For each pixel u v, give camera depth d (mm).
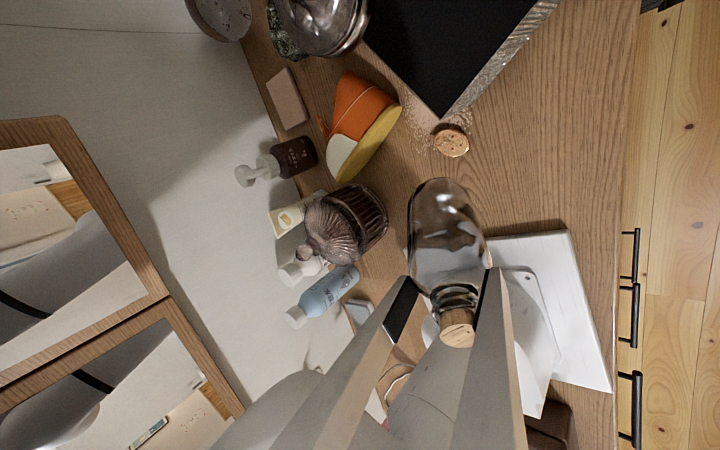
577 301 298
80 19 329
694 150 736
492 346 89
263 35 412
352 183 440
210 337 437
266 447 216
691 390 996
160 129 381
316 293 475
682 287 875
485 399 77
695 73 685
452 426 233
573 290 295
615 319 294
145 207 373
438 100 229
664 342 972
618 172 239
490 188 311
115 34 349
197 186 416
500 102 267
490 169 301
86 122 332
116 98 350
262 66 443
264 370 505
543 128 256
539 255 300
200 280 424
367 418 240
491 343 90
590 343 310
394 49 232
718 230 778
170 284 396
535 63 239
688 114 716
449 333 109
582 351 320
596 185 251
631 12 199
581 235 276
